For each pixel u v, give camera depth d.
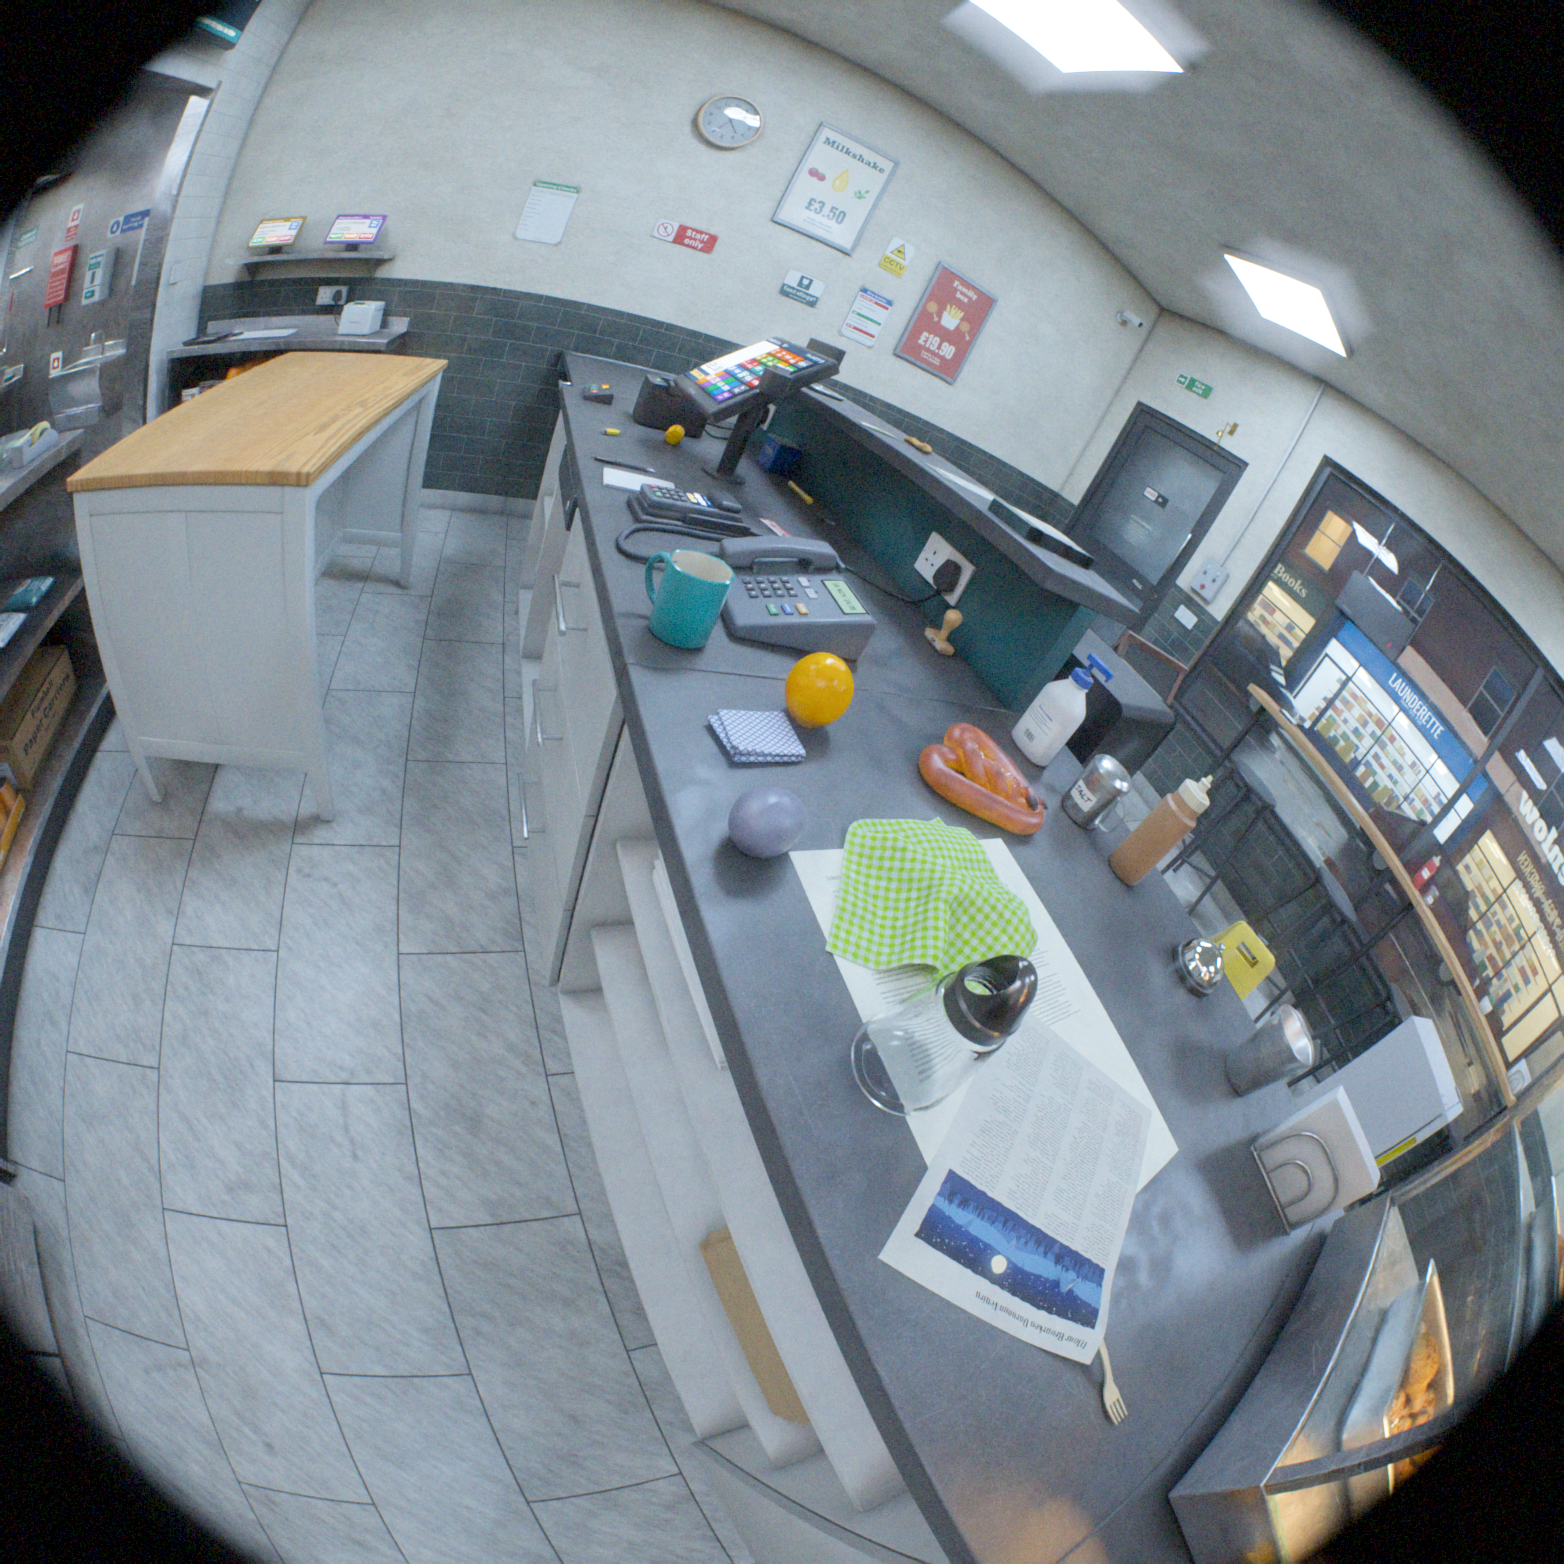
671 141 1.580
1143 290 2.616
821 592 0.851
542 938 1.170
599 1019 1.120
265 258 1.118
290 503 0.728
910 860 0.554
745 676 0.721
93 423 1.024
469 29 0.758
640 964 0.967
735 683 0.701
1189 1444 0.173
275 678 0.942
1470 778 1.494
